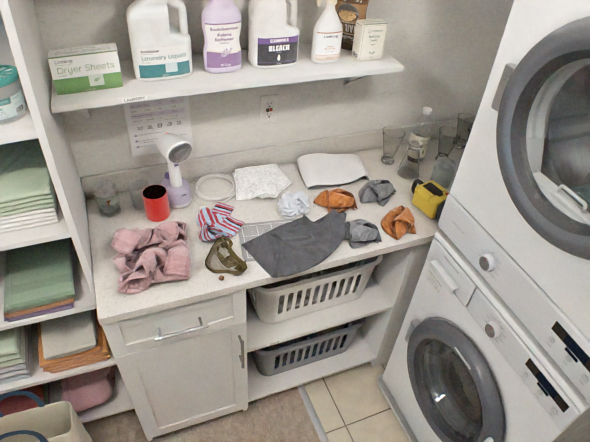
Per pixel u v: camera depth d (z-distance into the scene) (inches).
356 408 81.91
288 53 55.18
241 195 67.01
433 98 78.56
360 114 74.78
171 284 54.45
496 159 48.07
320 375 82.97
